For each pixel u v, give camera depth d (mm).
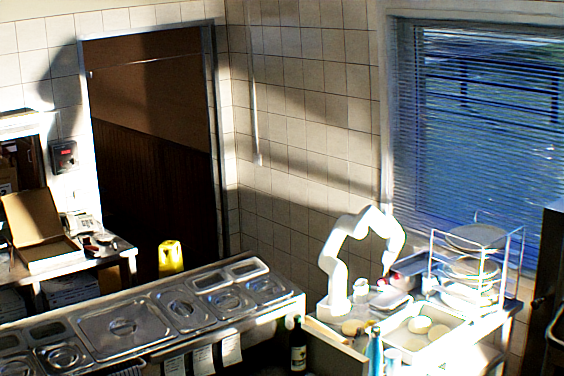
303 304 2547
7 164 4437
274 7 4321
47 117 4349
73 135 4457
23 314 3929
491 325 2662
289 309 2496
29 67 4230
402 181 3622
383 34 3495
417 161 3625
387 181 3703
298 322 2472
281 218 4731
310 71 4142
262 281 2605
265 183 4826
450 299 2867
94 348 2240
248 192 5045
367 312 2964
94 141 7573
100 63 7013
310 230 4457
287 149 4521
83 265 3870
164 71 5834
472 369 2774
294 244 4648
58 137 4412
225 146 5040
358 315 2950
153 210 6572
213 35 4817
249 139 4898
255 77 4678
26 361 2177
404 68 3535
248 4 4565
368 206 2870
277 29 4345
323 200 4277
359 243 4032
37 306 3818
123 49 6464
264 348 2785
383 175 3717
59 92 4356
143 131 6432
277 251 4849
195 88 5436
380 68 3571
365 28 3629
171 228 6305
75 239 4248
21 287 4474
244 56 4741
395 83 3581
